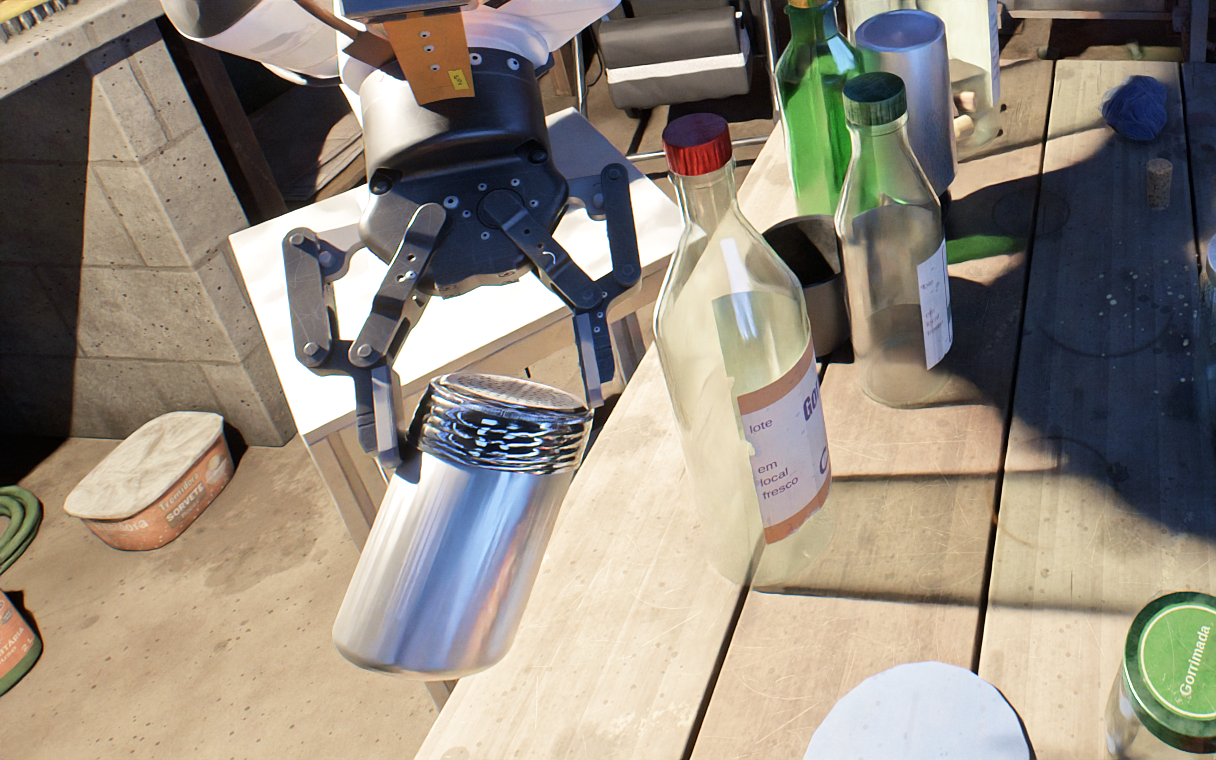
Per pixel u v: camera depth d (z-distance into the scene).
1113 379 0.764
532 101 0.480
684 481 0.692
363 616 0.389
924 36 0.830
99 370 1.718
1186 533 0.648
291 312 0.412
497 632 0.407
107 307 1.647
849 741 0.540
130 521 1.559
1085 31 3.133
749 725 0.551
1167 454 0.703
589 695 0.567
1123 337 0.803
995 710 0.552
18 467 1.752
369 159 0.446
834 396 0.756
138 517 1.561
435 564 0.393
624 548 0.647
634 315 1.508
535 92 0.486
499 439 0.406
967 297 0.849
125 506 1.554
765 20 2.397
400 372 0.952
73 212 1.557
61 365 1.719
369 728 1.358
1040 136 1.065
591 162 1.258
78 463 1.757
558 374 1.916
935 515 0.665
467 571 0.397
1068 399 0.748
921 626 0.598
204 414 1.709
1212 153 1.030
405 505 0.400
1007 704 0.555
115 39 1.443
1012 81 1.170
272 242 1.130
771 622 0.603
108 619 1.503
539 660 0.585
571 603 0.615
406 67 0.424
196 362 1.690
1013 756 0.531
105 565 1.582
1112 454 0.704
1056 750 0.536
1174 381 0.761
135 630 1.487
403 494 0.402
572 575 0.632
